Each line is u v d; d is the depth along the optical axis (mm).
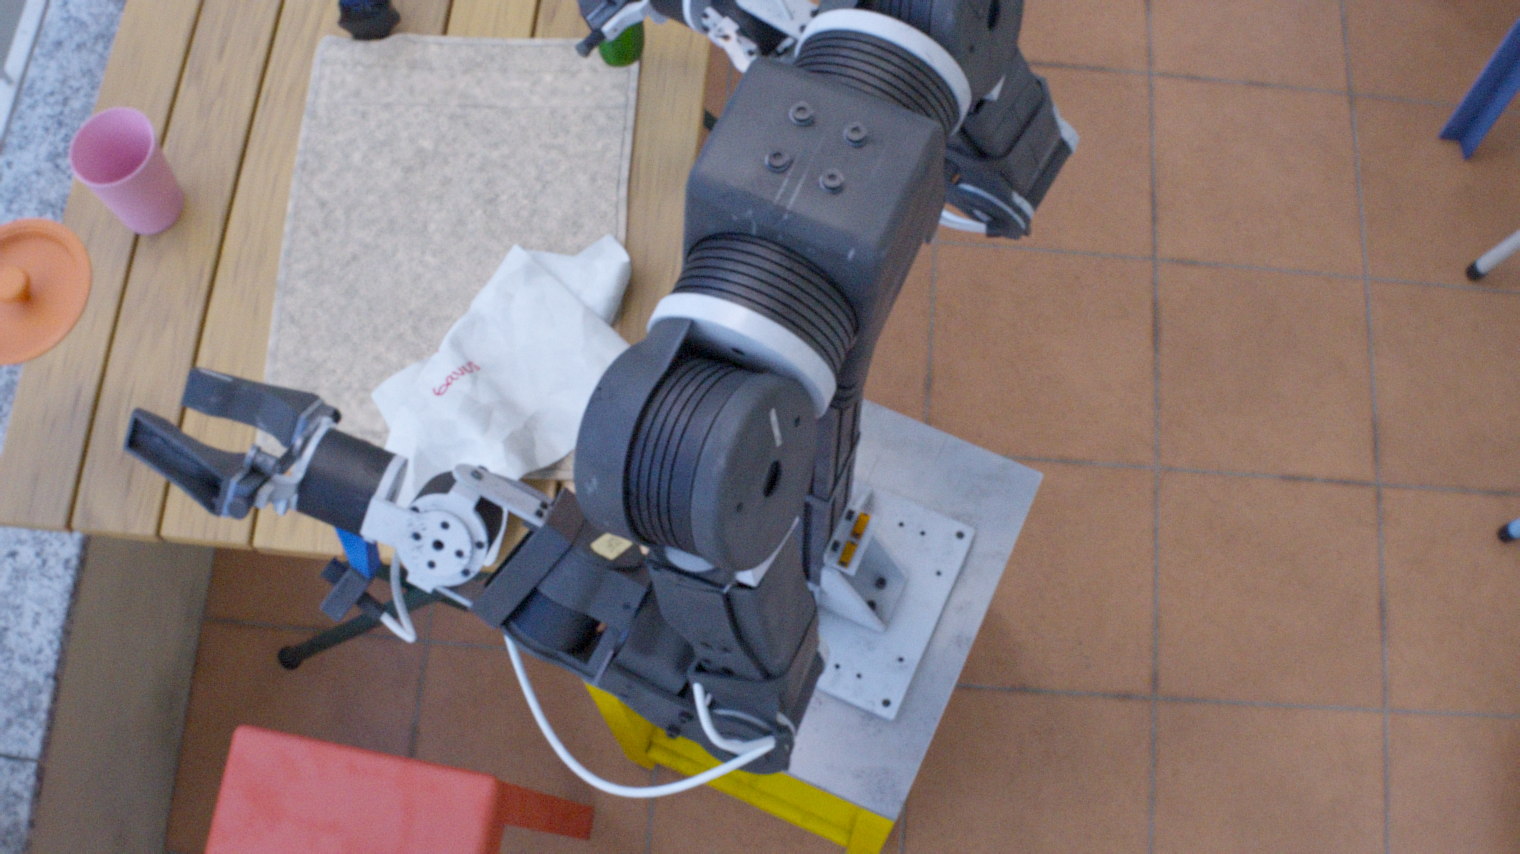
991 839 1907
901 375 2122
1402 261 2174
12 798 1465
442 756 1952
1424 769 1924
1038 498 2059
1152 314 2149
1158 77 2282
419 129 1407
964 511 1560
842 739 1483
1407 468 2065
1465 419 2089
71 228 1384
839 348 845
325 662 1995
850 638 1507
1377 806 1909
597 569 951
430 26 1451
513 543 1275
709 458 780
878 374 2123
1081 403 2105
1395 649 1979
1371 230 2191
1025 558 2031
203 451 912
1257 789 1921
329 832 1488
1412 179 2220
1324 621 1995
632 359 820
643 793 995
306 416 1015
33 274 1150
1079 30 2312
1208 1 2330
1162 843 1901
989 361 2128
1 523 1292
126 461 1304
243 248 1373
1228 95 2271
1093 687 1971
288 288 1354
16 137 1729
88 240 1379
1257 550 2030
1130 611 2005
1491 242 2183
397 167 1394
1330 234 2189
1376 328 2138
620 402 804
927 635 1507
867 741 1482
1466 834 1893
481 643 2002
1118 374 2119
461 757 1951
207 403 1013
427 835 1487
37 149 1722
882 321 901
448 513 949
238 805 1498
